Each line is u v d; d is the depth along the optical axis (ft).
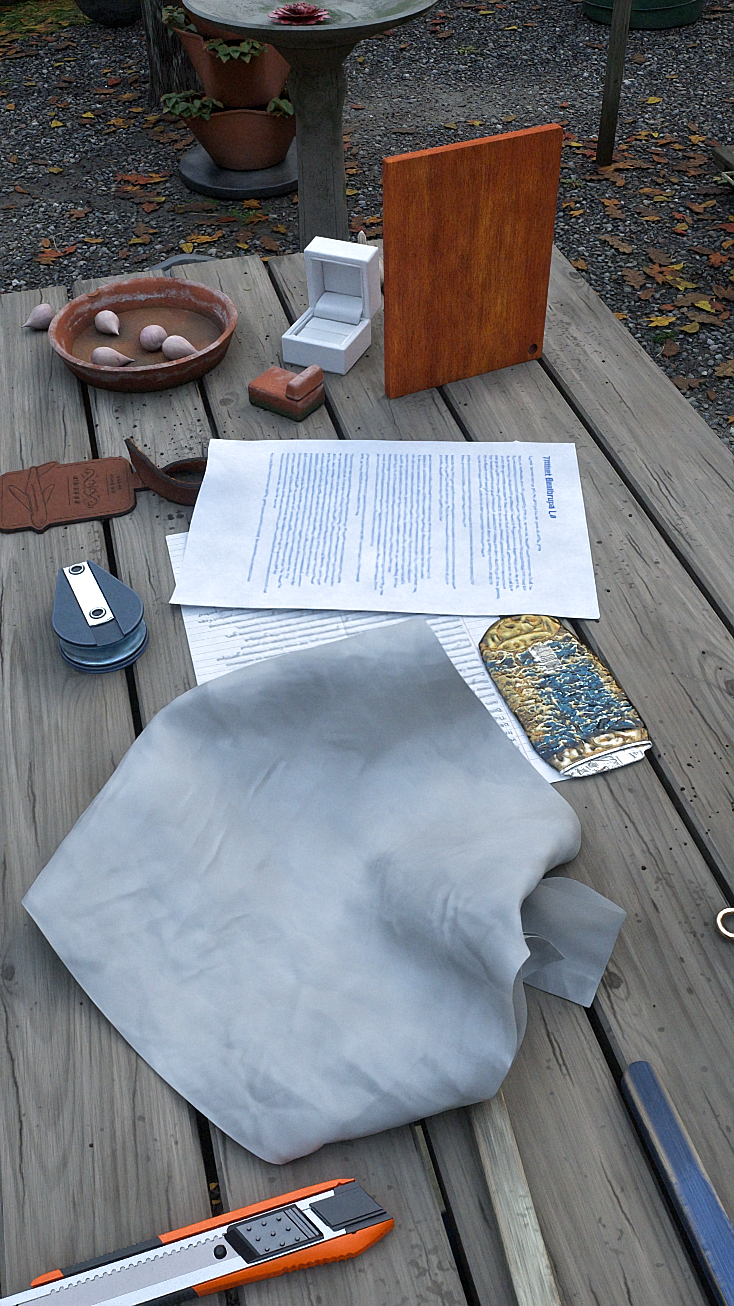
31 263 9.802
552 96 12.385
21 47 14.029
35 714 2.400
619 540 2.766
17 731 2.367
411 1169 1.722
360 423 3.144
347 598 2.628
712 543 2.752
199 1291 1.580
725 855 2.114
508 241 3.054
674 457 3.004
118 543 2.797
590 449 3.036
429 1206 1.683
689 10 13.917
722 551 2.730
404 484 2.936
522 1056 1.846
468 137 11.607
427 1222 1.667
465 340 3.206
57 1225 1.673
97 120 12.168
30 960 1.988
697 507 2.852
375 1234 1.629
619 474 3.006
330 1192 1.665
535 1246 1.603
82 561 2.751
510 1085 1.812
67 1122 1.783
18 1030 1.895
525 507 2.859
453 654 2.498
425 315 3.092
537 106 12.149
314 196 7.866
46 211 10.533
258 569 2.709
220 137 10.447
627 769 2.264
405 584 2.660
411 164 2.783
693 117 11.901
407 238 2.913
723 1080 1.809
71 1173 1.726
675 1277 1.605
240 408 3.210
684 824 2.222
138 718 2.881
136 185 10.927
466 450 3.040
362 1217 1.633
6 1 15.179
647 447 3.038
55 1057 1.860
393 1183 1.708
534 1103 1.791
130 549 2.779
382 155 11.289
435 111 12.110
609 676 2.429
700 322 8.825
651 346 8.610
